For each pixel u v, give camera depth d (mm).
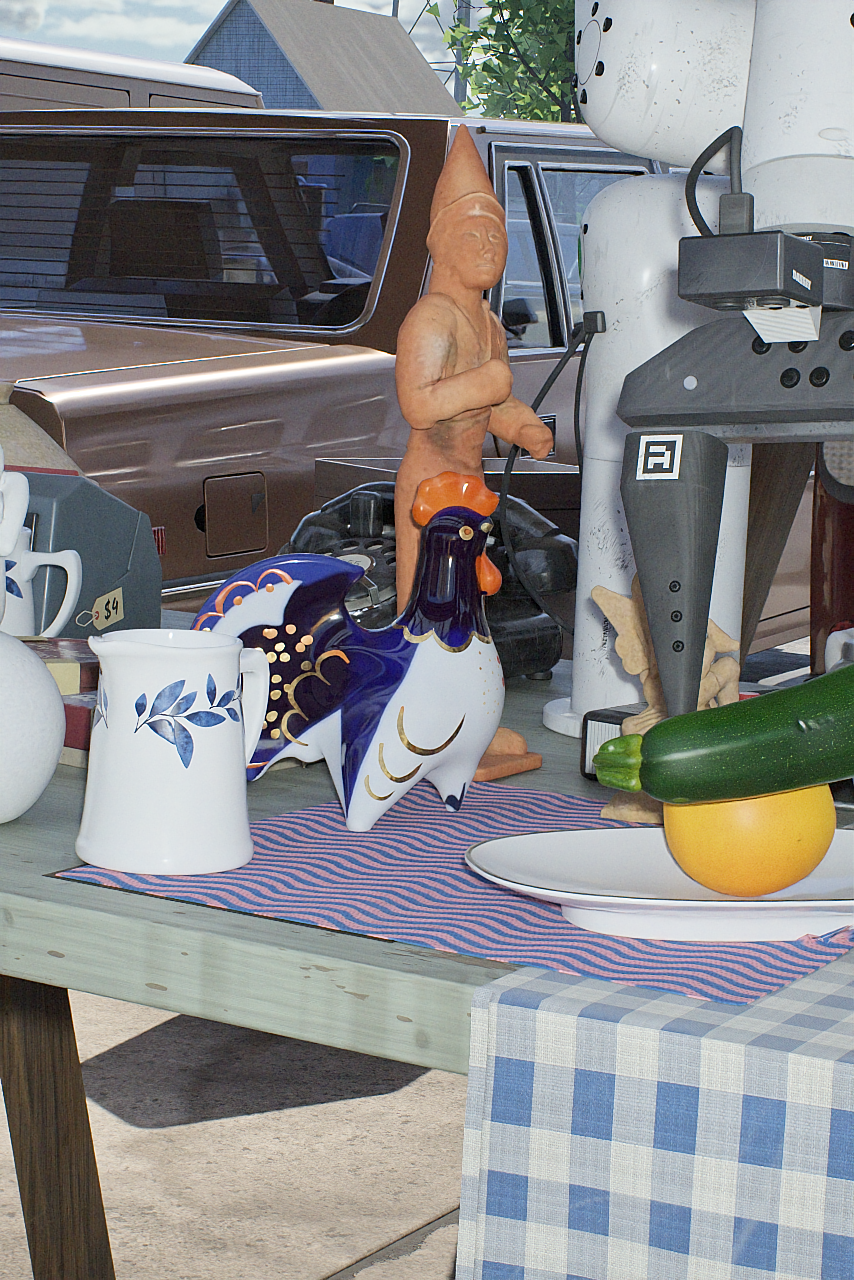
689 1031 924
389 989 988
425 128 4930
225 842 1127
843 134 1043
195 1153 3110
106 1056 3475
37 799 1216
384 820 1251
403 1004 985
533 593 1600
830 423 1047
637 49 1113
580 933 1051
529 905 1095
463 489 1256
